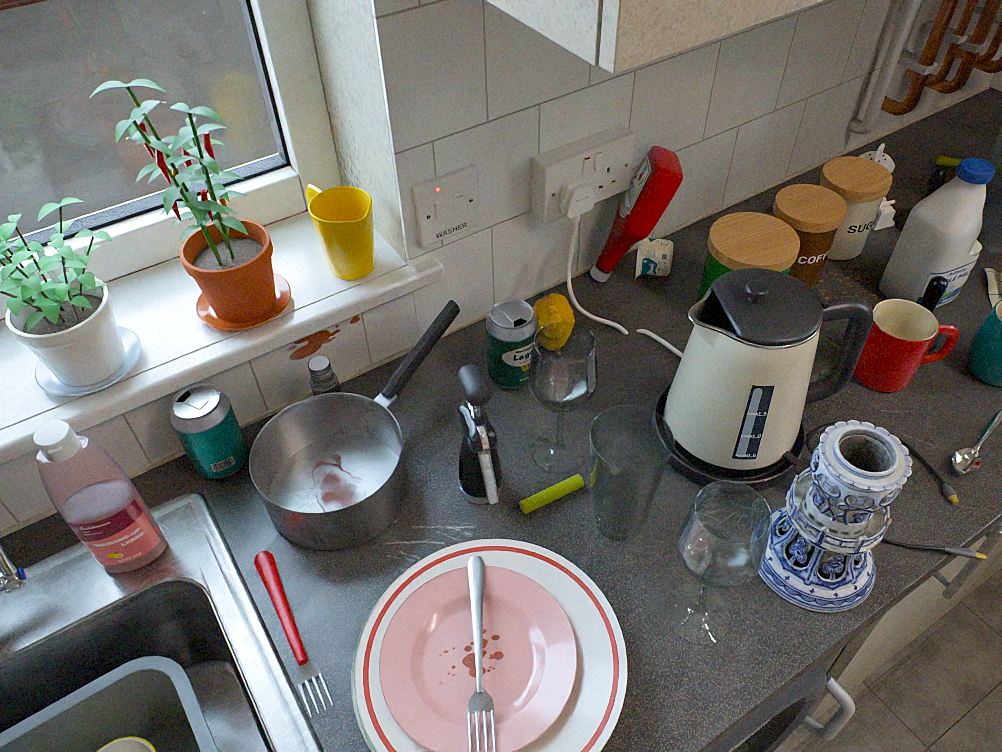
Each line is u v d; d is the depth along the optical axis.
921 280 1.073
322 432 0.968
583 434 0.978
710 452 0.892
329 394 0.927
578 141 1.019
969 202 1.002
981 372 1.012
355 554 0.868
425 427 0.992
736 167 1.257
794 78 1.199
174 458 0.964
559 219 1.097
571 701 0.728
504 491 0.921
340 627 0.809
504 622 0.785
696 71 1.069
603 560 0.856
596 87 0.985
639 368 1.054
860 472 0.699
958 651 1.703
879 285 1.147
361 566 0.858
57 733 0.815
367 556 0.866
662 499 0.909
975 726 1.597
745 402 0.831
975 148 1.411
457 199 0.957
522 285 1.140
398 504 0.890
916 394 1.012
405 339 1.072
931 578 1.183
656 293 1.159
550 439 0.974
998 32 1.330
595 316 1.099
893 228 1.255
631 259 1.216
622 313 1.131
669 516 0.893
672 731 0.732
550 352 1.079
